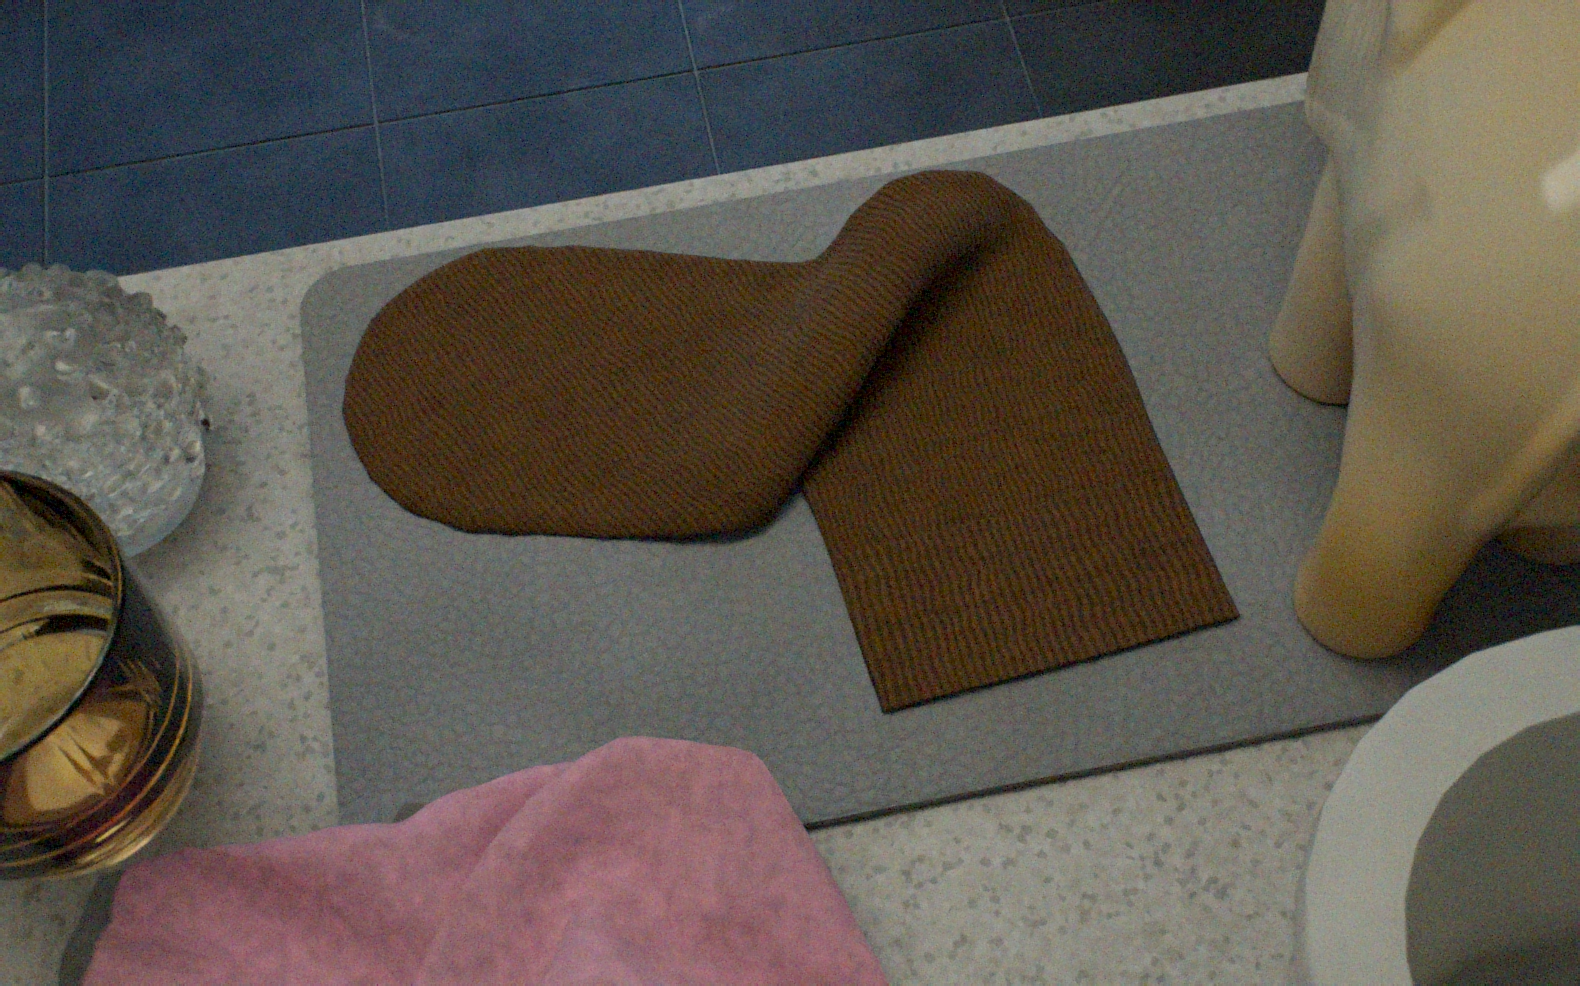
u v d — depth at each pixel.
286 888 0.449
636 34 1.811
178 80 1.801
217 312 0.554
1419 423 0.416
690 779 0.438
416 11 1.836
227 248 1.698
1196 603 0.488
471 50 1.808
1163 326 0.535
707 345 0.534
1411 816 0.341
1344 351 0.500
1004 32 1.796
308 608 0.504
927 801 0.468
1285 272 0.543
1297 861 0.460
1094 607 0.488
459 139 1.753
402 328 0.540
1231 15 1.796
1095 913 0.455
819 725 0.477
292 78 1.798
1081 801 0.469
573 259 0.551
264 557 0.512
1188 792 0.470
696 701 0.482
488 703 0.484
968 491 0.507
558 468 0.515
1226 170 0.563
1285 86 0.583
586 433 0.520
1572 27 0.398
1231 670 0.481
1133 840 0.464
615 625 0.494
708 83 1.777
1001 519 0.502
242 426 0.534
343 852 0.442
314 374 0.537
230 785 0.479
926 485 0.508
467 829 0.447
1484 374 0.394
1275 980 0.446
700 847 0.436
